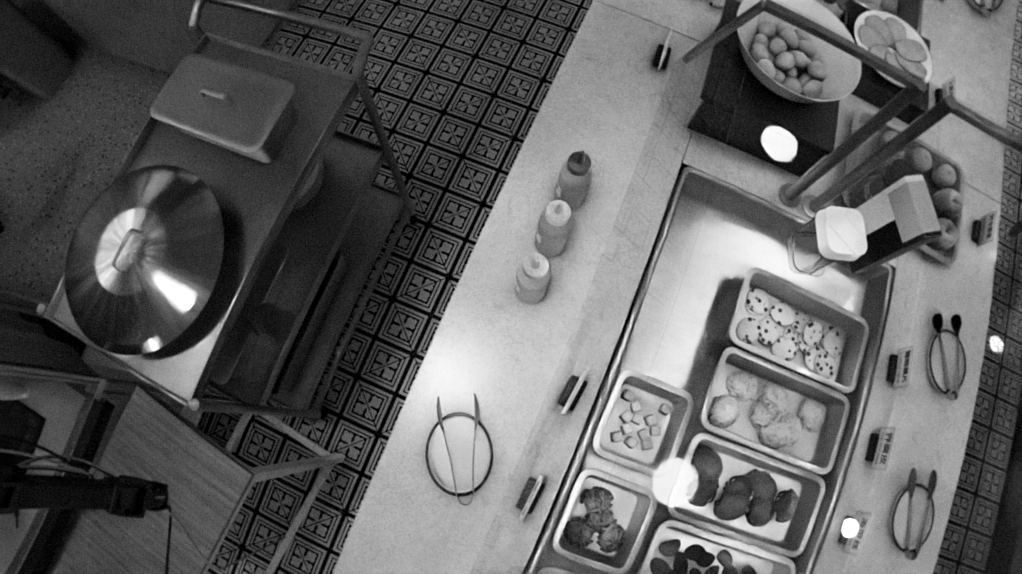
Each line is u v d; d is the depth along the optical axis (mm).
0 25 1755
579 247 1057
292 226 1410
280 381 1644
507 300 1030
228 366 1225
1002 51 1242
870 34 1105
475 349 1009
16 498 720
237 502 1046
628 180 1090
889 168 513
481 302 1028
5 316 977
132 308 916
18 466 755
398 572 920
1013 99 2287
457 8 2213
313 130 1113
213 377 1218
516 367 1005
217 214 983
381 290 1943
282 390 1545
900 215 479
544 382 1001
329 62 2137
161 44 1803
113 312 914
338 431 1836
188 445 1064
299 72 1143
